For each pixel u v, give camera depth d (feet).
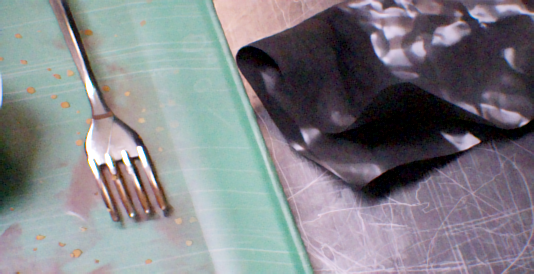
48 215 1.813
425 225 1.816
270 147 1.878
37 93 1.913
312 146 1.862
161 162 1.855
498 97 1.892
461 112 1.816
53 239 1.795
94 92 1.862
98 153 1.848
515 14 1.910
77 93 1.913
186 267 1.774
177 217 1.812
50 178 1.842
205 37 1.911
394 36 1.942
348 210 1.828
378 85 1.911
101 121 1.858
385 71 1.924
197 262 1.778
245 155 1.815
